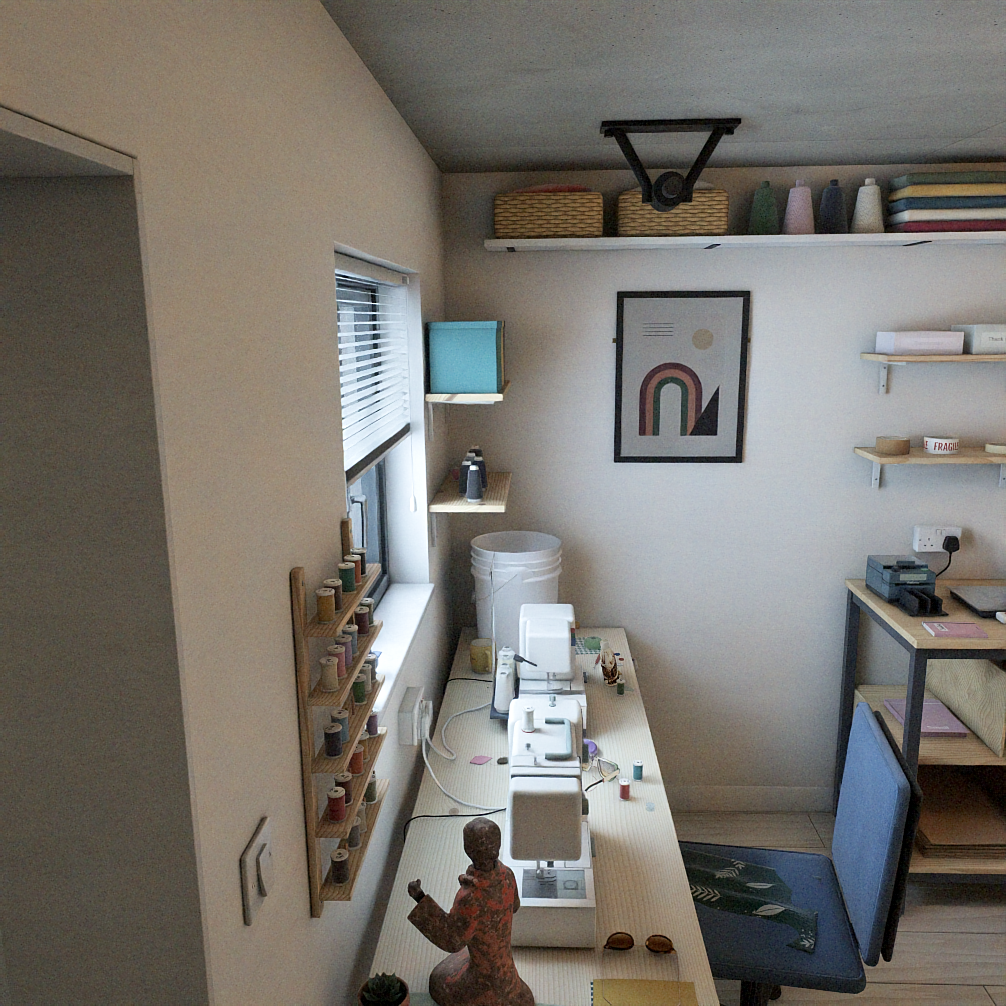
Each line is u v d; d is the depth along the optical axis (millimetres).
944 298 2926
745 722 3260
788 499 3085
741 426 3024
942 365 2970
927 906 2776
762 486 3080
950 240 2734
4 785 845
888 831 1809
